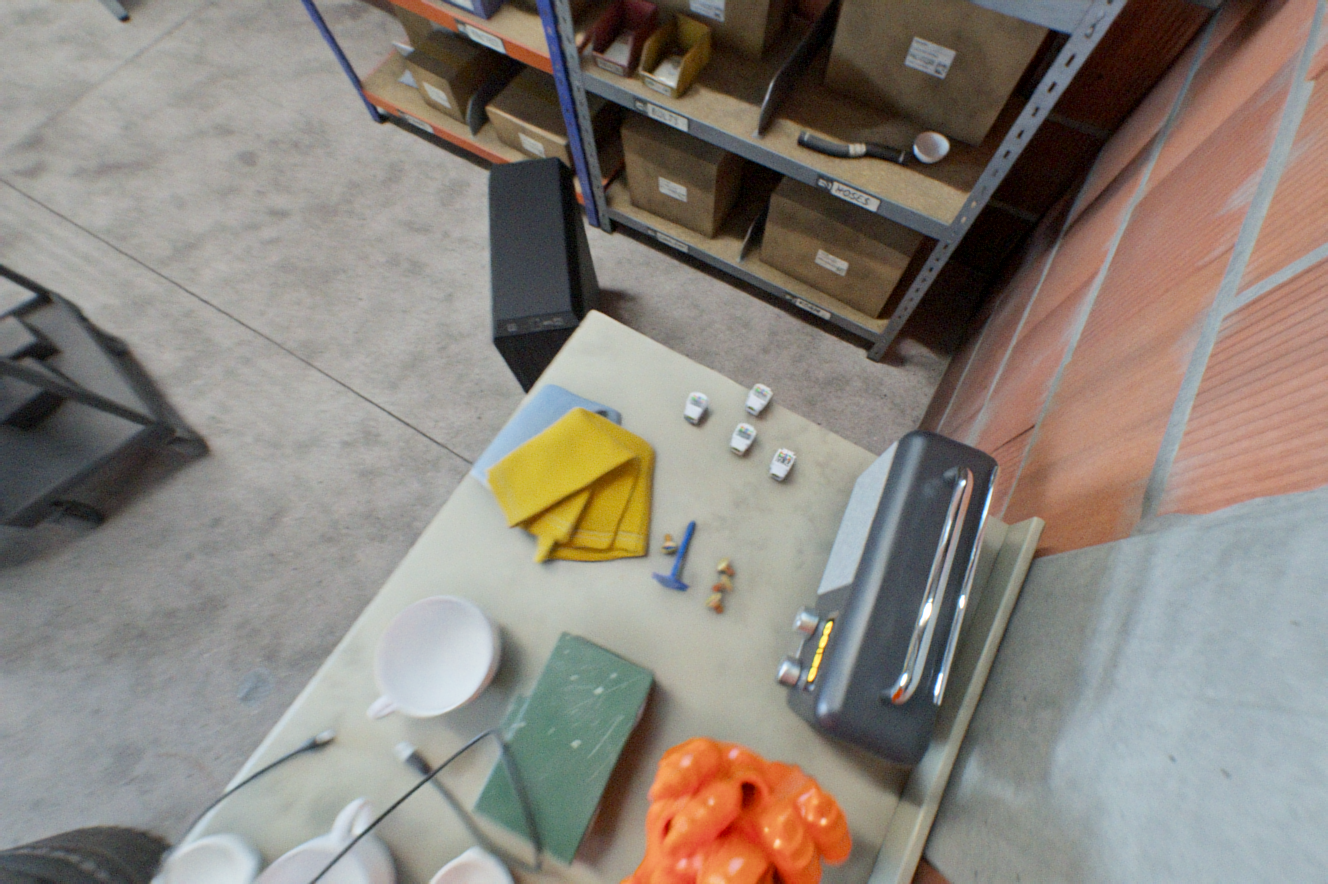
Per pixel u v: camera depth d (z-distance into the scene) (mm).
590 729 439
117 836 1172
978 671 465
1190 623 318
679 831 280
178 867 447
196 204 1863
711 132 1223
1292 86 593
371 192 1873
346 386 1627
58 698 1342
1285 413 365
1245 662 278
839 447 584
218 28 2156
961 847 399
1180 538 359
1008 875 346
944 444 420
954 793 440
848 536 471
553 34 1227
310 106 2014
